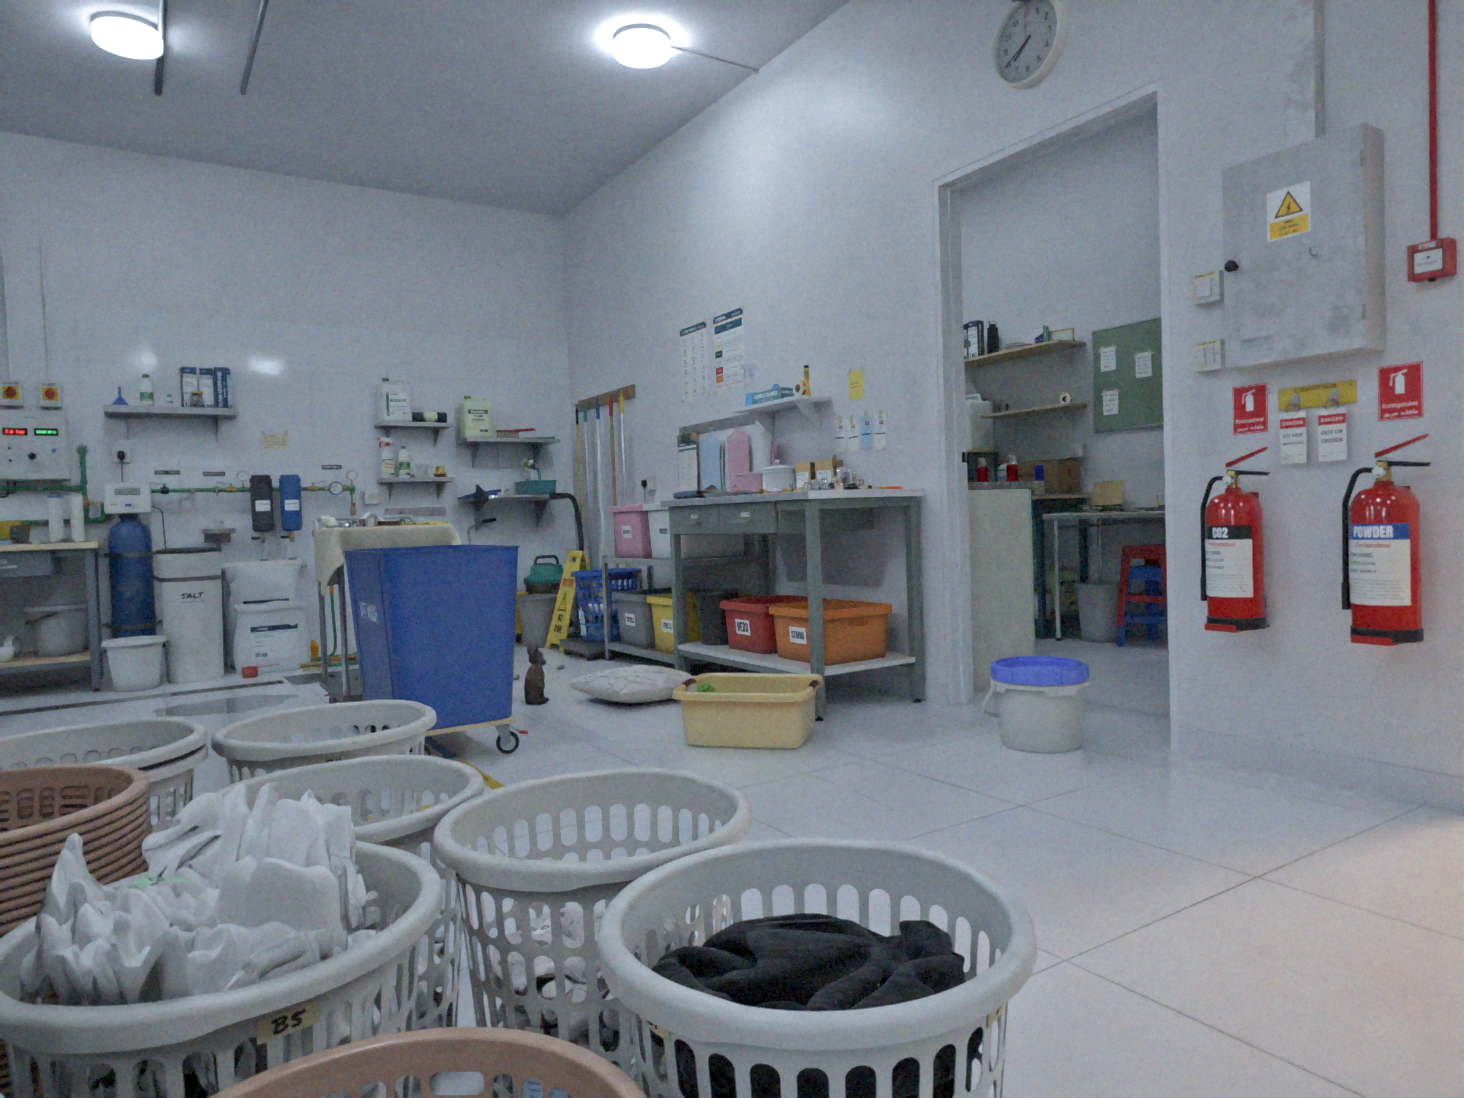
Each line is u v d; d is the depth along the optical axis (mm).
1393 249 2403
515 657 5586
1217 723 2850
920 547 3887
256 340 5775
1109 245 5578
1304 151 2466
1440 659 2357
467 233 6480
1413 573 2295
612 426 6156
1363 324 2368
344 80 4661
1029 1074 1314
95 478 5339
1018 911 903
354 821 1576
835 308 4277
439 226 6377
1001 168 3510
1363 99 2445
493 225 6578
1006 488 4126
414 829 1265
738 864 1100
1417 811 2341
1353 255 2380
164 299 5522
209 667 5136
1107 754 2964
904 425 3933
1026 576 4207
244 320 5739
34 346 5188
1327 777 2585
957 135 3615
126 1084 793
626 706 3998
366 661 3391
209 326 5639
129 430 5425
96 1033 764
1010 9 3326
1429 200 2323
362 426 6109
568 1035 1103
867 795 2625
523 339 6699
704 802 1388
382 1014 924
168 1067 796
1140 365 5426
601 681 4004
